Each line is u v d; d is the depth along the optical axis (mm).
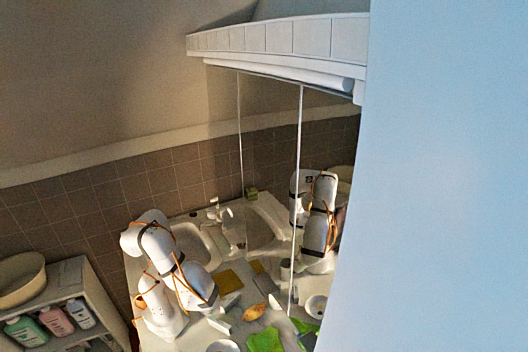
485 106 103
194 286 681
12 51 559
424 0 106
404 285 176
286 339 890
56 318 1158
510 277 115
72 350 1363
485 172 113
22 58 583
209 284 720
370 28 135
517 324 118
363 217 189
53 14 519
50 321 1147
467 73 105
